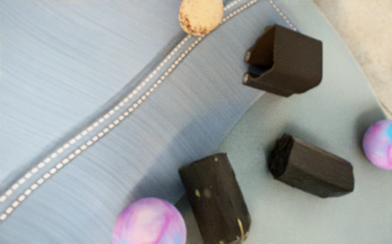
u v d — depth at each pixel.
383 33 0.315
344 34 0.338
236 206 0.205
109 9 0.230
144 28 0.236
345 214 0.266
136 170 0.211
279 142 0.248
